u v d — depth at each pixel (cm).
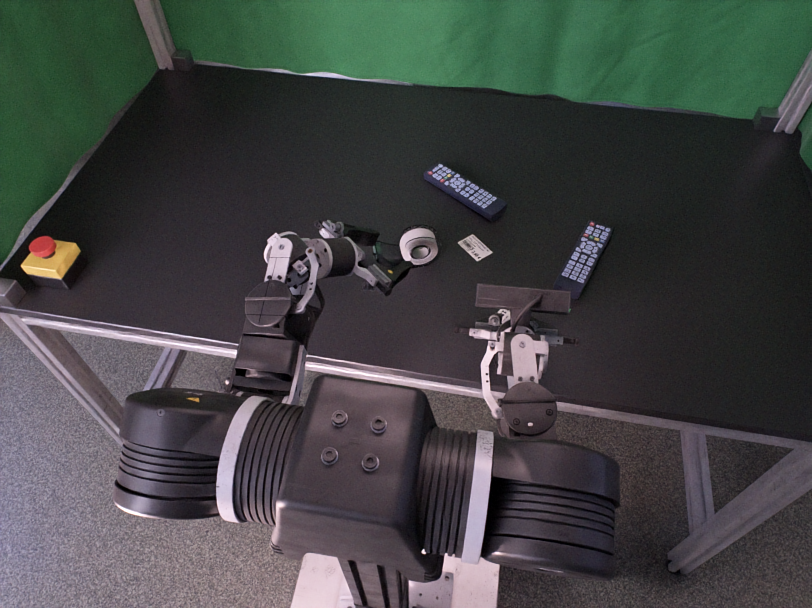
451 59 138.8
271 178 125.0
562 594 151.3
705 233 114.3
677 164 126.5
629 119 136.1
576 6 125.2
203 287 107.4
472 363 97.2
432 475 44.4
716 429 95.1
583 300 104.8
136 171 126.7
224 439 46.0
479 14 129.9
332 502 41.1
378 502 41.1
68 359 125.7
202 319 103.1
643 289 106.2
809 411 91.5
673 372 95.9
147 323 102.7
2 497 167.7
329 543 46.6
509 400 69.3
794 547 157.7
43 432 179.5
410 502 42.2
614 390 94.0
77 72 123.5
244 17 139.8
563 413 181.8
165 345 107.0
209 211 119.2
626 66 132.9
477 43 135.3
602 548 42.8
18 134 111.2
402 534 41.7
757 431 90.8
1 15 104.7
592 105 139.4
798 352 97.9
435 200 120.5
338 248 83.8
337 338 100.4
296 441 44.2
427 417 47.0
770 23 119.5
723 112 136.1
